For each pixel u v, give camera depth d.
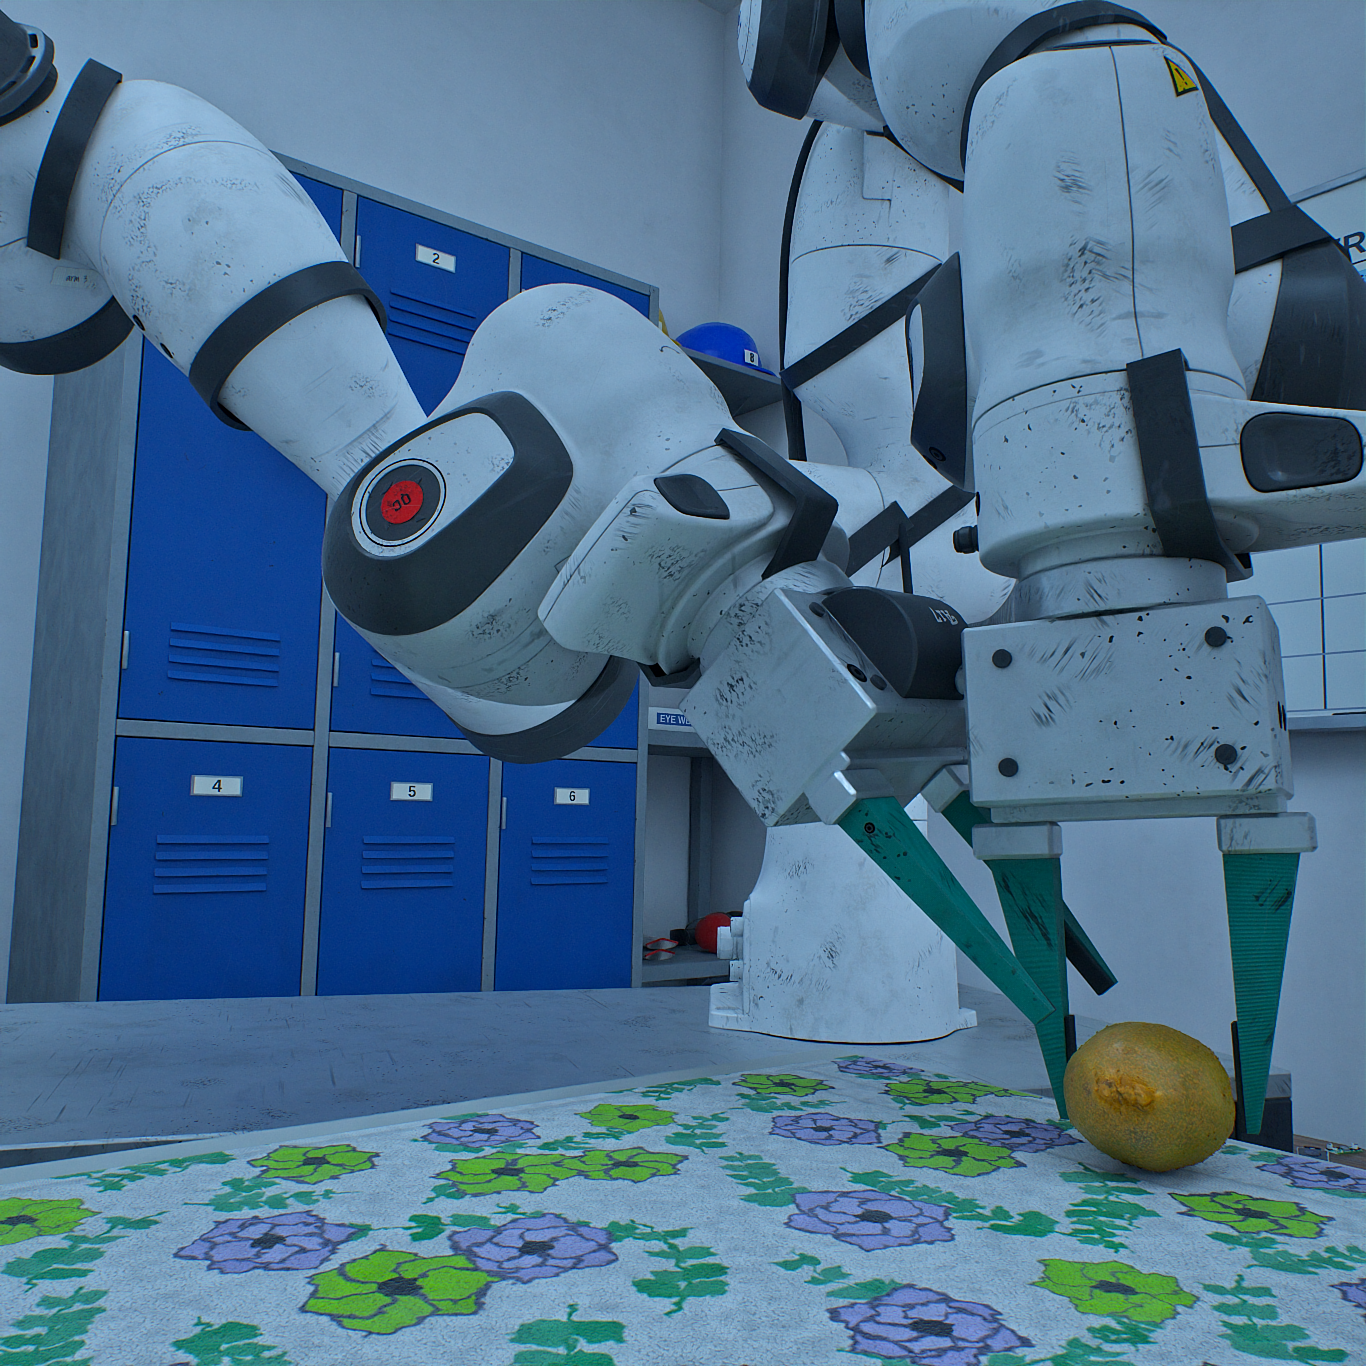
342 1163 0.363
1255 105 1.934
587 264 2.156
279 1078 0.640
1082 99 0.393
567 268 2.128
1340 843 1.744
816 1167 0.369
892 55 0.610
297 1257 0.287
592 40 2.770
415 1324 0.252
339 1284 0.272
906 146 0.645
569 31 2.732
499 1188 0.342
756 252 2.864
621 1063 0.697
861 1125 0.420
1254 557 1.863
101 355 0.727
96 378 1.778
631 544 0.403
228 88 2.238
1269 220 0.478
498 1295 0.267
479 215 2.554
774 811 0.412
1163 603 0.374
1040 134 0.397
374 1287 0.270
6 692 1.949
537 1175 0.355
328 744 1.805
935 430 0.485
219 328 0.575
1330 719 1.693
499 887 1.966
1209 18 2.008
